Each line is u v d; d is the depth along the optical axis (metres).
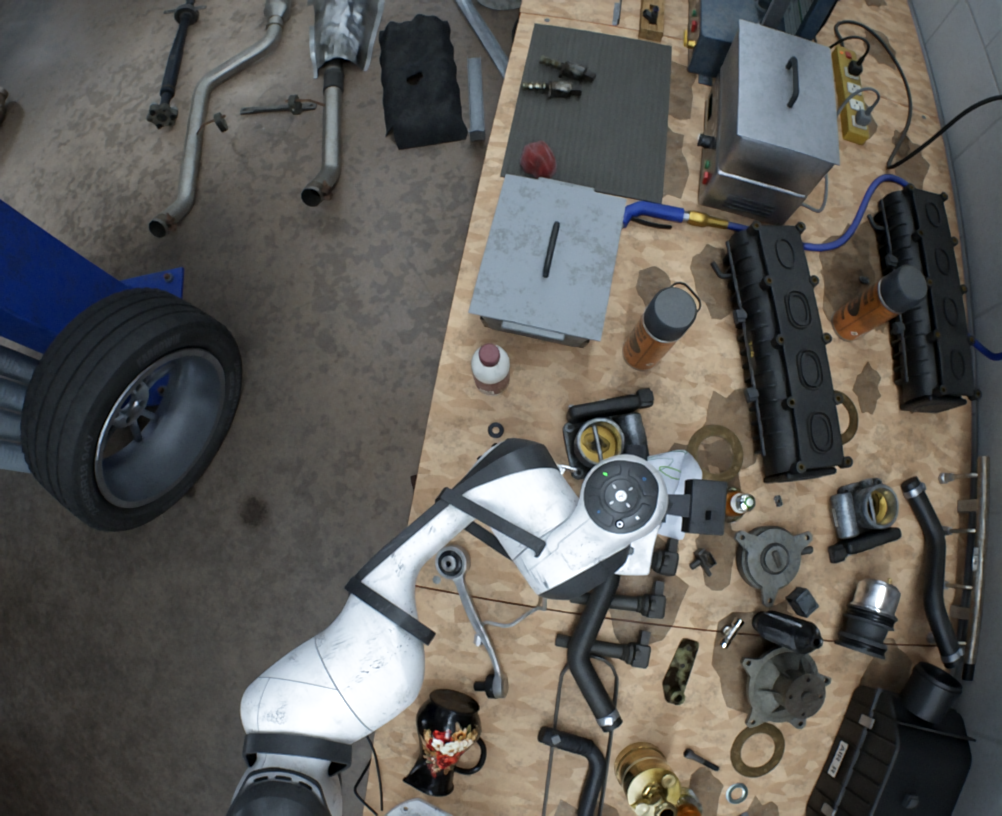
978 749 0.715
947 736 0.676
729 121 0.826
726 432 0.908
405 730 0.819
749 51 0.799
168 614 1.632
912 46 1.097
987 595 0.812
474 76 2.003
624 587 0.863
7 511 1.686
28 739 1.522
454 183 1.913
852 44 1.087
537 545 0.542
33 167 1.971
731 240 0.913
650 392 0.875
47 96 2.055
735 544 0.875
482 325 0.943
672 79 1.047
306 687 0.464
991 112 0.891
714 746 0.812
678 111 1.030
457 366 0.929
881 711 0.729
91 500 1.201
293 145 1.952
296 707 0.456
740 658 0.840
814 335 0.823
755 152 0.795
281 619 1.637
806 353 0.813
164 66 2.056
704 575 0.866
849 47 1.084
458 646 0.846
